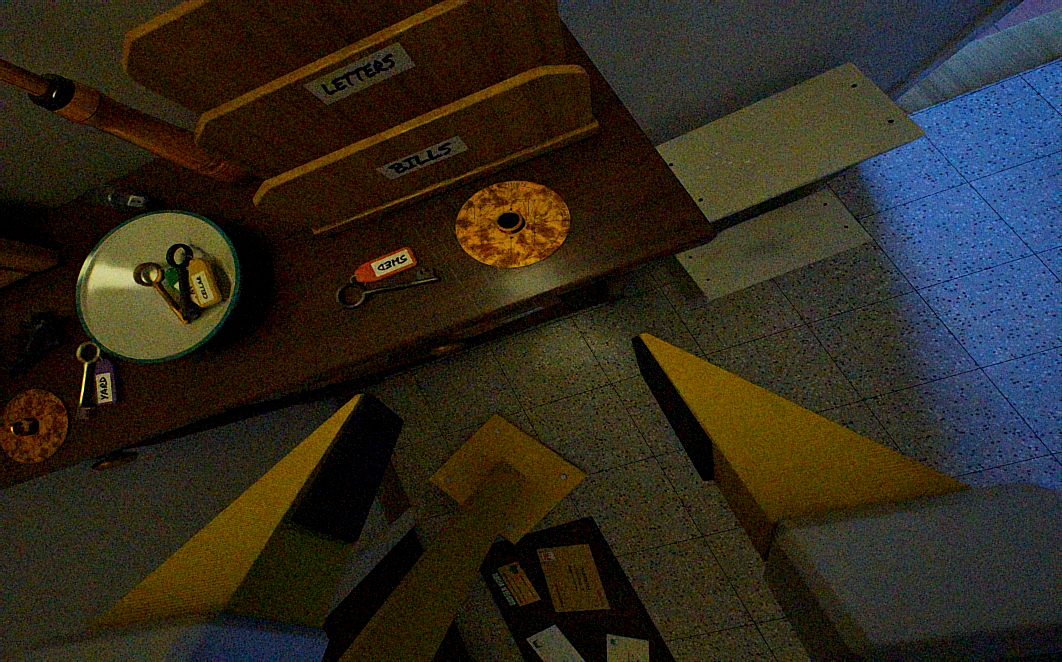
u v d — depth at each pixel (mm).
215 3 170
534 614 1002
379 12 196
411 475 1120
